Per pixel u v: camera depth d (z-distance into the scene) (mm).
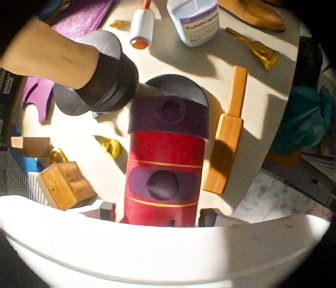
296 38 230
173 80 315
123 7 360
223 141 265
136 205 104
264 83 269
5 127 1029
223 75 293
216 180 269
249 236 60
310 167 892
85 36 102
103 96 96
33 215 55
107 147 358
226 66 290
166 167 102
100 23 374
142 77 341
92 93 98
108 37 95
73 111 103
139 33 286
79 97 102
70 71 81
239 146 288
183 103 96
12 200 59
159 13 328
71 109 104
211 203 304
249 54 274
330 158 454
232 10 255
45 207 68
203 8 212
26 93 482
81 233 55
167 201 100
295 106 442
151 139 106
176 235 65
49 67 66
